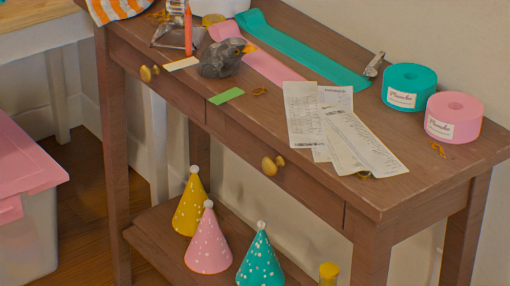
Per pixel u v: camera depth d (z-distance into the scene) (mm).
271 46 1795
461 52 1636
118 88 2070
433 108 1548
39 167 2290
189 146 2347
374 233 1470
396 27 1743
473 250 1696
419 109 1619
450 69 1670
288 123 1578
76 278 2426
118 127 2124
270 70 1718
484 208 1650
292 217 2240
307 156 1503
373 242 1480
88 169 2811
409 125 1585
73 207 2662
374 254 1494
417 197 1438
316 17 1918
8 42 2002
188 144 2525
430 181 1458
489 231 1730
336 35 1838
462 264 1694
